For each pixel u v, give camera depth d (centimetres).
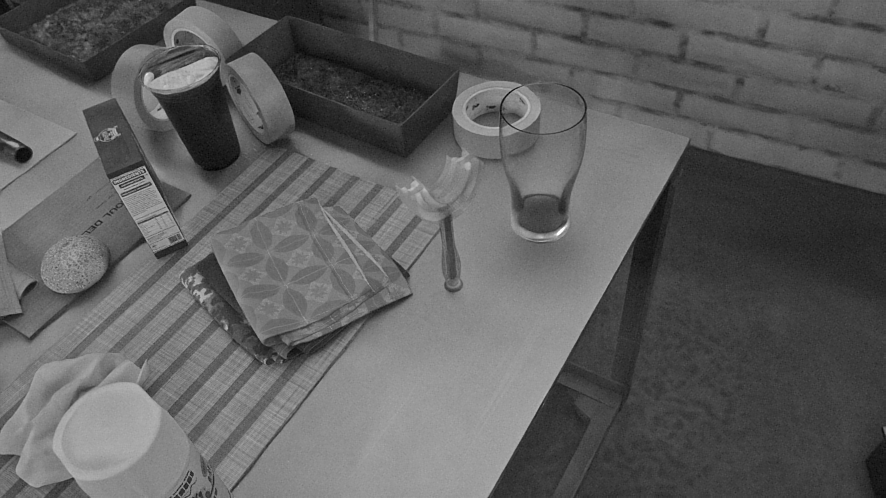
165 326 71.3
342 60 98.4
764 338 144.9
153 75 77.8
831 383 136.8
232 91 88.7
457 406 62.7
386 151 87.0
